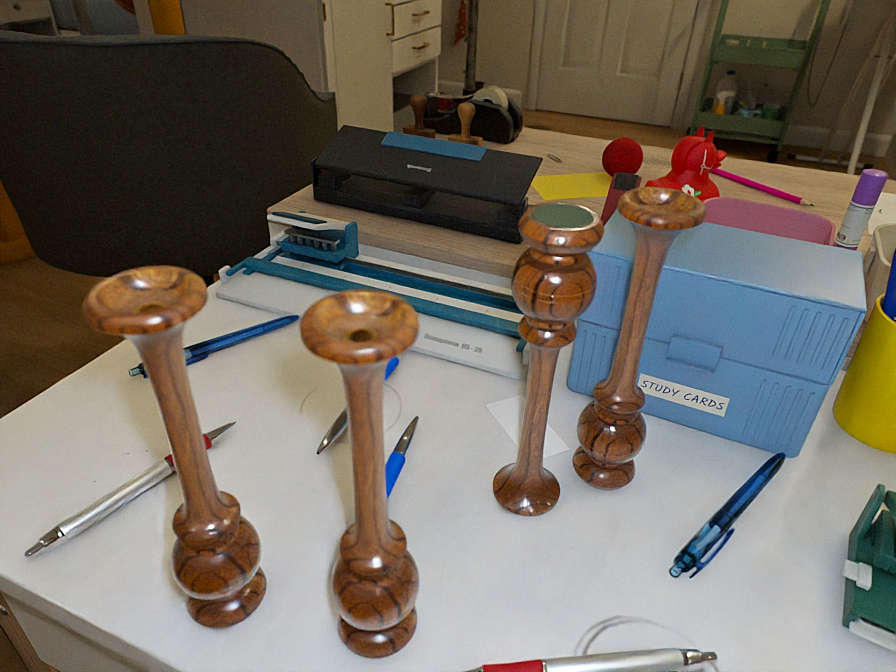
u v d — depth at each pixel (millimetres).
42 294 2024
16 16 3532
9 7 3490
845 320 382
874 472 437
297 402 483
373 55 2378
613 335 458
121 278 250
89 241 1126
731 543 386
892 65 2564
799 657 330
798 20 3163
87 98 959
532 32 3692
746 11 3229
